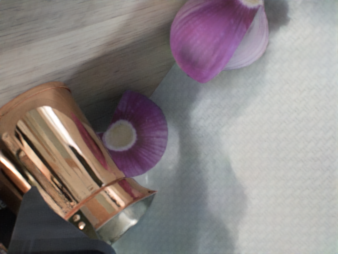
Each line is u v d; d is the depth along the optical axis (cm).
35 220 24.4
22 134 50.3
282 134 64.3
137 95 63.8
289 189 65.5
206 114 68.5
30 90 51.2
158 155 63.8
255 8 55.2
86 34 50.8
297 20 60.5
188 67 56.7
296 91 62.3
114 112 61.8
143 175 75.2
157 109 63.9
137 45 58.7
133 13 53.4
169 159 72.6
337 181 62.5
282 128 64.2
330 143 61.9
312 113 62.1
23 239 22.3
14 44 45.1
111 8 50.3
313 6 59.3
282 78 62.8
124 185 50.8
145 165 63.3
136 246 78.7
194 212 72.7
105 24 51.6
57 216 24.7
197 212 72.4
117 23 52.9
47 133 50.5
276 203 66.7
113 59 57.5
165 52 64.3
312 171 63.6
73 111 52.6
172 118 70.9
